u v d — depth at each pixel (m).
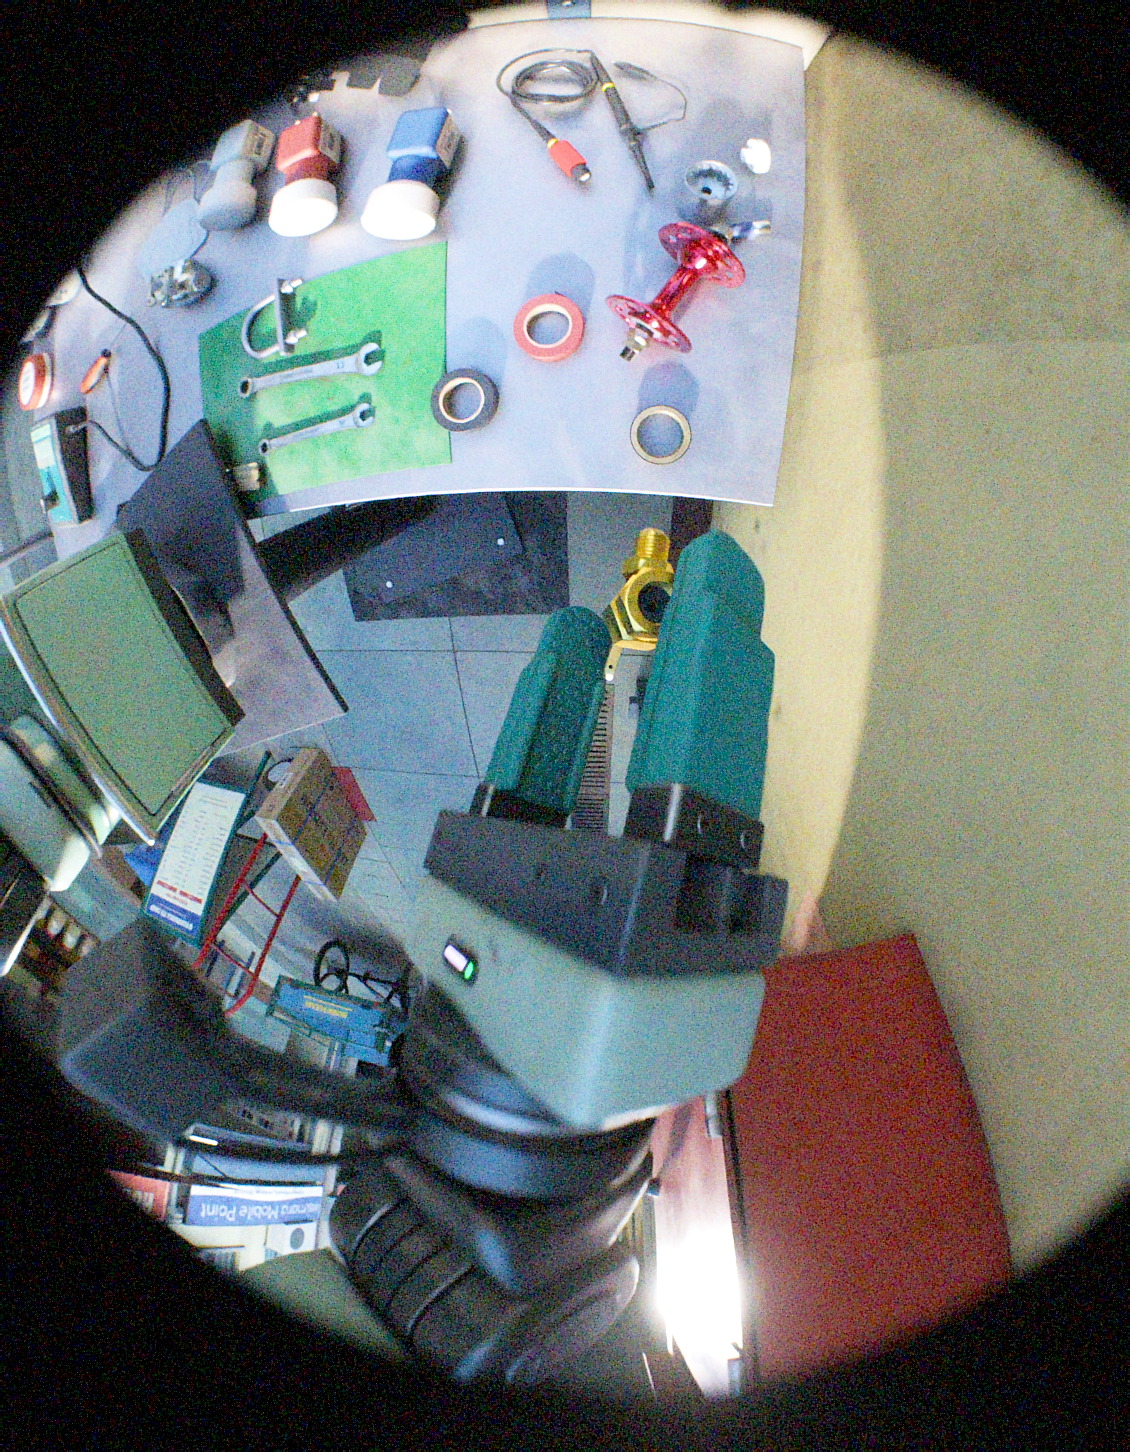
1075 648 0.102
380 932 2.516
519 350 0.273
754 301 0.251
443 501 1.014
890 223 0.132
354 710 1.407
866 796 0.244
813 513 0.316
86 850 0.164
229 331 0.203
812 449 0.306
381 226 0.163
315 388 0.263
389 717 1.431
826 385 0.266
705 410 0.309
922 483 0.182
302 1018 2.050
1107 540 0.082
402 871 2.013
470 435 0.312
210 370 0.220
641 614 0.108
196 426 0.227
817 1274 0.051
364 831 1.796
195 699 0.290
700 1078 0.058
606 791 1.669
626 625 0.114
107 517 0.270
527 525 1.083
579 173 0.168
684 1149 0.153
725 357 0.282
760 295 0.247
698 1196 0.115
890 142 0.087
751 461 0.334
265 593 0.338
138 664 0.226
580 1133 0.057
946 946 0.152
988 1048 0.105
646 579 0.108
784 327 0.263
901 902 0.194
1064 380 0.079
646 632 0.109
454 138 0.131
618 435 0.321
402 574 1.121
